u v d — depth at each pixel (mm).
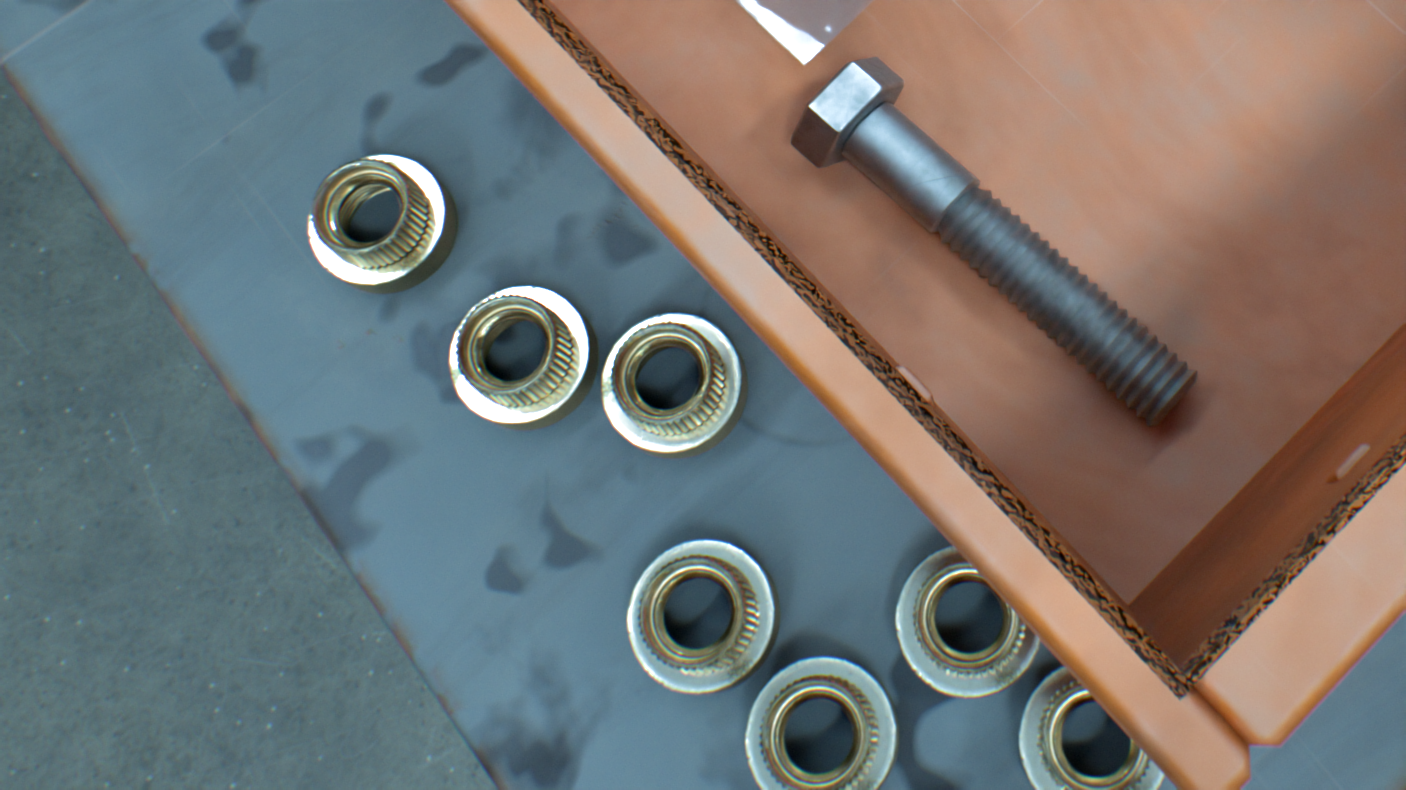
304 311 428
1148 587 392
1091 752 390
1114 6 444
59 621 1130
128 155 443
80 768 1100
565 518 410
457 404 419
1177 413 409
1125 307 418
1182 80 436
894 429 286
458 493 412
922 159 412
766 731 372
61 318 1196
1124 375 398
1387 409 320
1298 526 292
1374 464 282
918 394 288
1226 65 437
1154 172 429
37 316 1197
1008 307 418
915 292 420
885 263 423
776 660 398
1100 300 404
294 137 443
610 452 414
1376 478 281
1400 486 281
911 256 423
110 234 1214
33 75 450
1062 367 413
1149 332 415
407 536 409
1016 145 432
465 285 429
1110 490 403
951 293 420
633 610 391
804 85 439
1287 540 289
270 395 421
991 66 439
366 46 451
